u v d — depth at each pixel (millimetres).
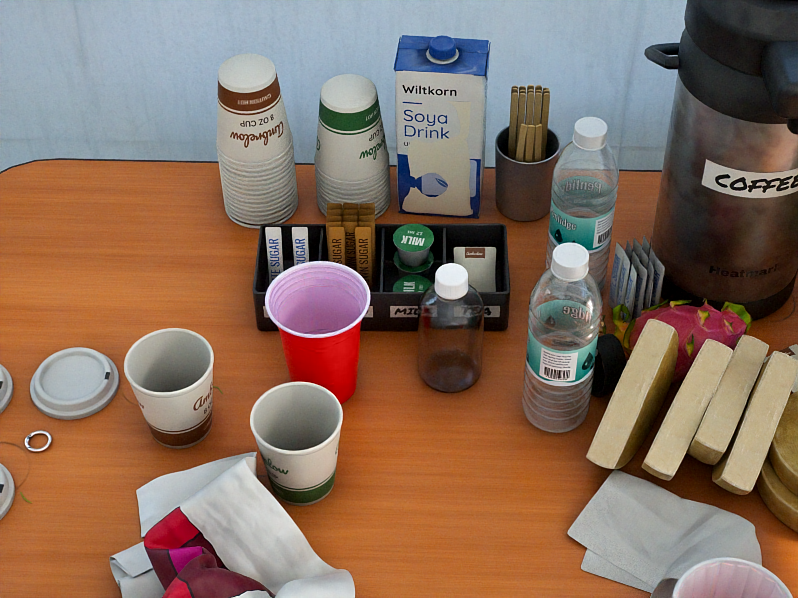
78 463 1298
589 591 1198
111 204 1544
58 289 1454
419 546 1231
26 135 1694
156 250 1493
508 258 1478
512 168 1463
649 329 1265
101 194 1556
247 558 1176
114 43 1591
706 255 1352
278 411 1256
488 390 1353
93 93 1643
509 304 1432
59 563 1223
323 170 1481
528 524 1246
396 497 1268
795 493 1225
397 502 1264
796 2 1167
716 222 1319
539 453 1300
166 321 1421
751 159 1256
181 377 1325
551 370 1250
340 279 1310
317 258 1470
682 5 1521
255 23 1565
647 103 1619
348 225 1388
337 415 1233
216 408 1342
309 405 1258
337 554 1226
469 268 1427
